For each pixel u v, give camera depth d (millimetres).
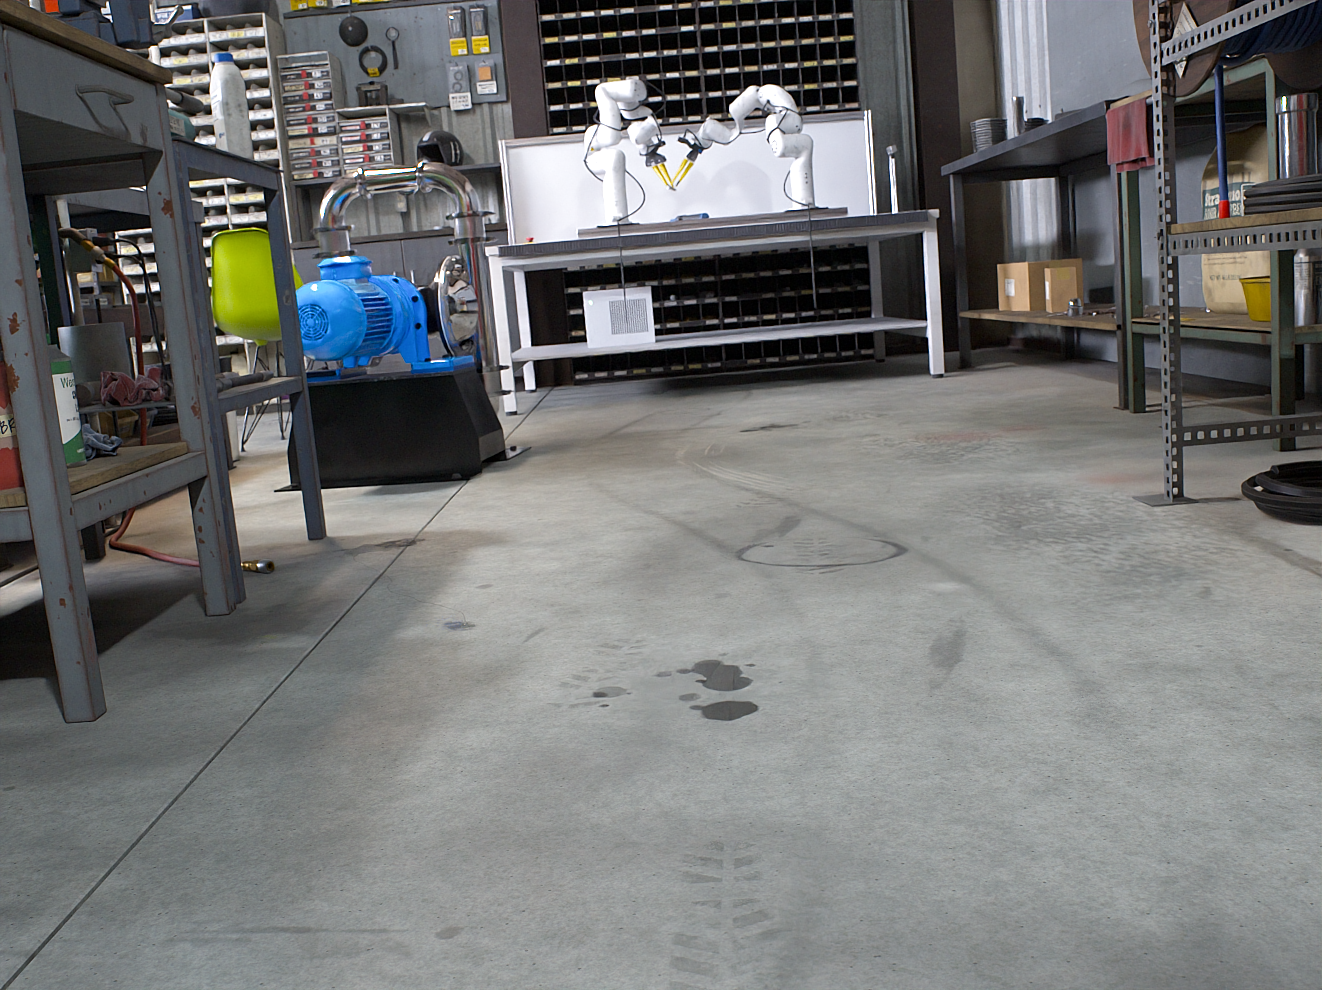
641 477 3254
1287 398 2787
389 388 3585
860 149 6419
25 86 1524
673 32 6434
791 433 3898
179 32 6577
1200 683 1374
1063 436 3338
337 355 3257
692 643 1707
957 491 2668
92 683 1579
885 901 961
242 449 4794
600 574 2174
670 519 2631
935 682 1459
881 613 1773
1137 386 3658
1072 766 1183
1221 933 868
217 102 2522
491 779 1279
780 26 6505
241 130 2522
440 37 6708
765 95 5321
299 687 1655
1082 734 1260
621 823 1146
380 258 6487
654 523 2602
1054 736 1262
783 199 6445
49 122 1612
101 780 1364
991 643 1589
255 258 4583
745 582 2026
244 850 1152
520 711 1485
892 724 1337
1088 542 2094
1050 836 1043
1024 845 1032
